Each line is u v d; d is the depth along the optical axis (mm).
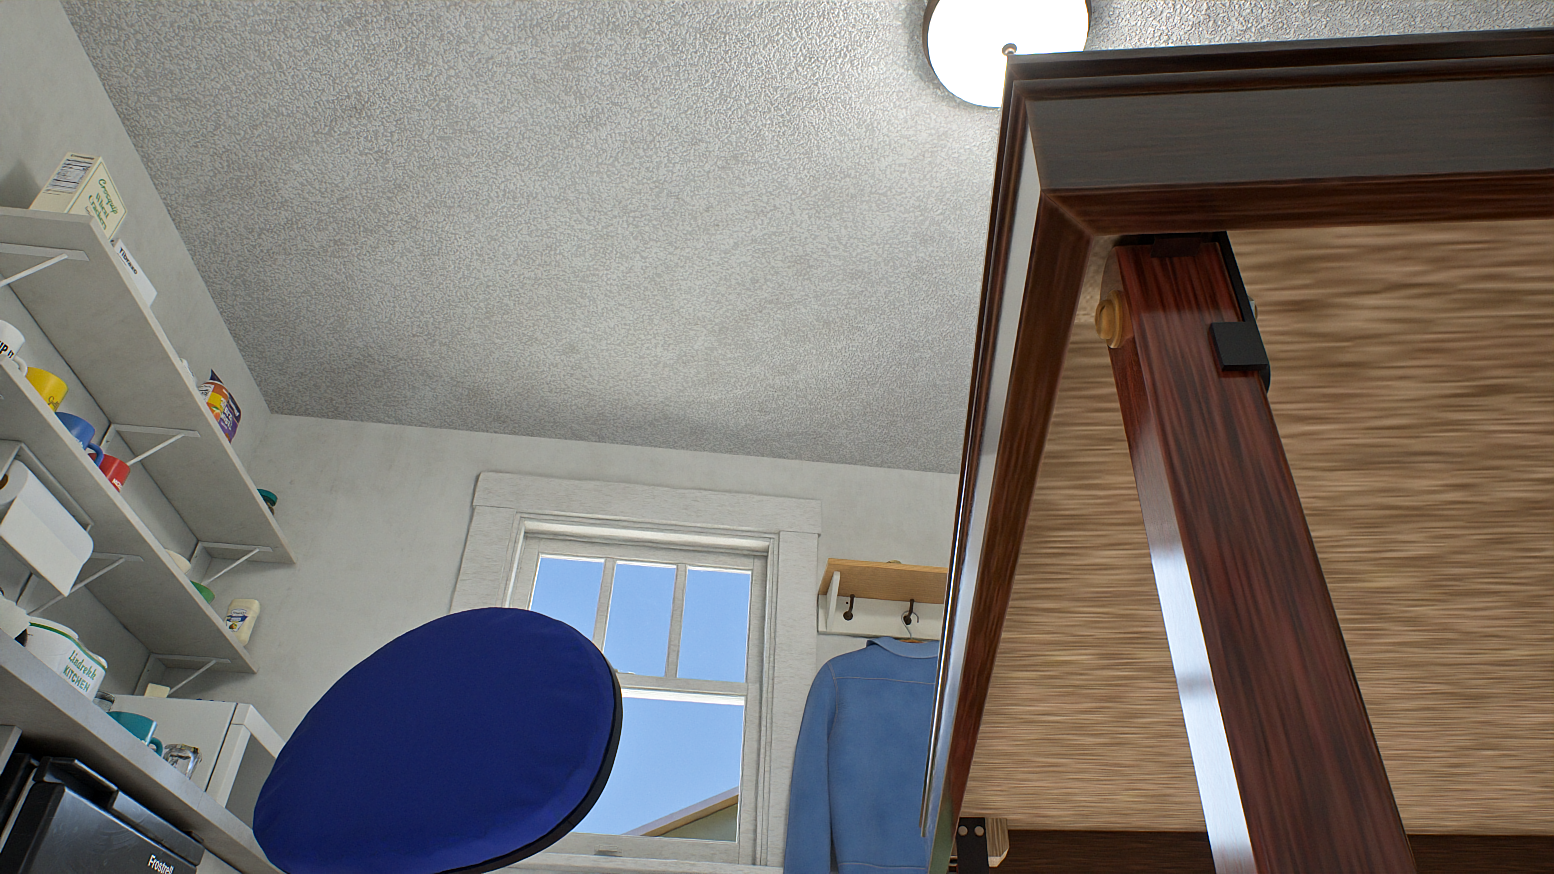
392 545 2757
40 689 1181
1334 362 369
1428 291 338
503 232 2341
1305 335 358
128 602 2185
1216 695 202
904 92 2000
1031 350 304
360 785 1025
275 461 2868
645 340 2638
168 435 2202
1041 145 265
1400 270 331
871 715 2513
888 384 2757
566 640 1071
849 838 2318
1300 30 1865
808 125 2071
